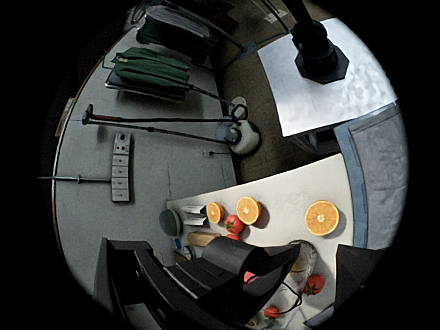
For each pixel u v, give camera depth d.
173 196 0.926
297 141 0.487
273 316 0.185
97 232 0.475
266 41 1.200
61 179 0.364
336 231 0.178
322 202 0.191
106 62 0.681
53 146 1.042
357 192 0.152
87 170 0.535
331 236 0.184
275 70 0.417
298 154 1.034
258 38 1.289
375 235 0.099
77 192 0.450
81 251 0.337
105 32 1.257
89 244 0.402
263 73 1.286
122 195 0.639
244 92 1.505
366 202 0.134
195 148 1.196
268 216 0.308
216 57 2.015
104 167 0.630
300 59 0.323
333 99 0.270
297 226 0.248
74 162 0.469
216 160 1.327
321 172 0.221
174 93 0.936
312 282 0.159
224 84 1.795
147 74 0.697
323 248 0.191
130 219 0.663
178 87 0.884
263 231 0.313
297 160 1.040
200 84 1.537
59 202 0.327
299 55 0.322
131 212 0.683
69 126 0.451
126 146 0.734
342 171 0.186
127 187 0.676
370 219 0.118
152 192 0.827
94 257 0.388
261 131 1.328
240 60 1.558
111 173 0.628
